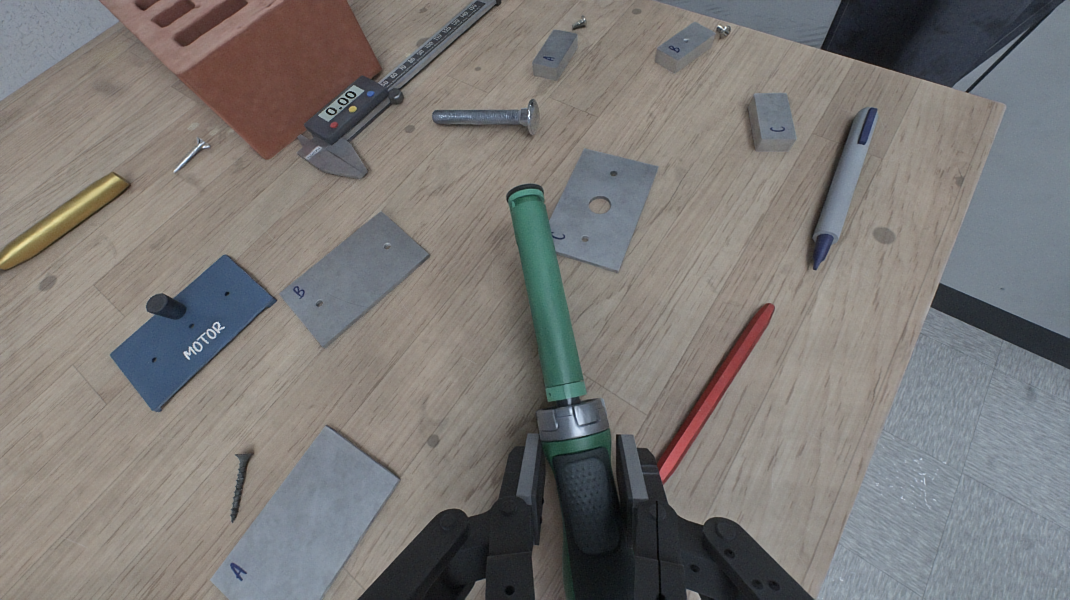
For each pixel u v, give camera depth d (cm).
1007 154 73.3
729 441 18.6
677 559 10.7
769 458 18.2
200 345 22.9
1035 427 95.5
